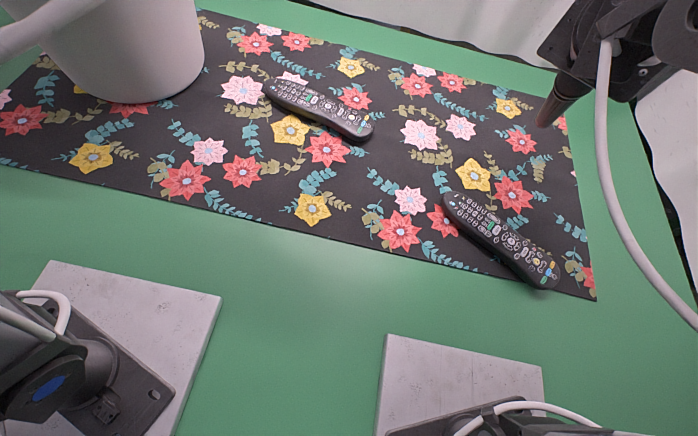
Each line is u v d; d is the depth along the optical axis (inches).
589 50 8.88
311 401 14.53
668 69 25.44
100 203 17.15
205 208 17.79
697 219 21.93
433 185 20.93
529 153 23.62
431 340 16.57
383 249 18.32
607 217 22.17
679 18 6.56
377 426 13.91
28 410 9.01
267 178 19.26
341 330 16.12
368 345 15.99
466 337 16.92
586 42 8.86
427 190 20.68
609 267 20.32
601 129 8.13
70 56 16.36
